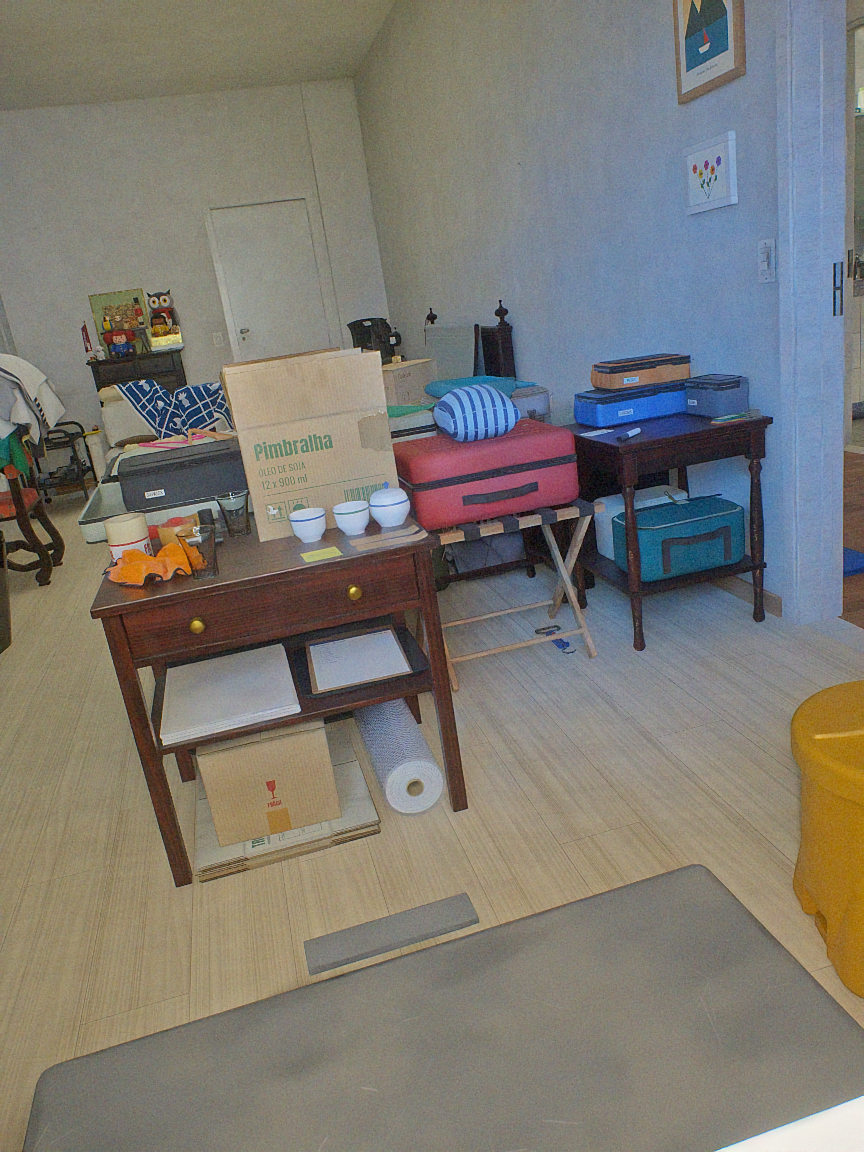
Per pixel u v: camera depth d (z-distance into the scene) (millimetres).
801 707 1442
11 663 3408
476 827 1923
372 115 6798
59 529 5889
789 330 2438
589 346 3781
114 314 7226
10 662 3421
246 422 1885
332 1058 420
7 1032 1533
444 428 2586
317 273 7578
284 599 1756
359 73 6930
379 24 5947
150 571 1738
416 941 488
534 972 455
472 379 3182
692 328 2948
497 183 4455
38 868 2012
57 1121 408
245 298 7486
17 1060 1469
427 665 1972
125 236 7127
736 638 2679
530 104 3855
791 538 2630
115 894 1875
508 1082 394
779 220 2382
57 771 2468
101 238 7087
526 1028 421
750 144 2455
